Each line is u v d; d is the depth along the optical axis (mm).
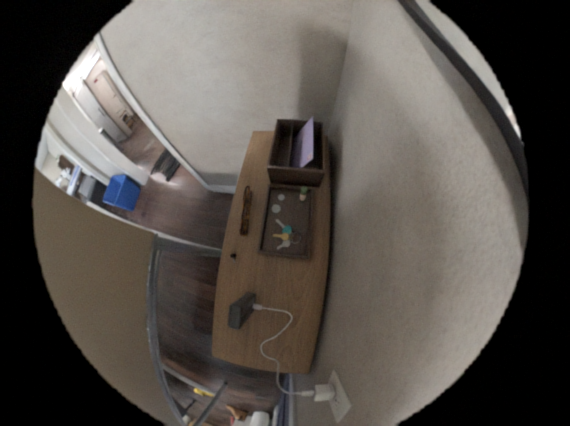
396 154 142
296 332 296
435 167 81
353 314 186
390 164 156
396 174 144
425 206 94
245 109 527
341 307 242
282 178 415
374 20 84
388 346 81
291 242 378
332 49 265
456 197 58
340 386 102
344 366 135
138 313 203
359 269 212
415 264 95
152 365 147
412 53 61
